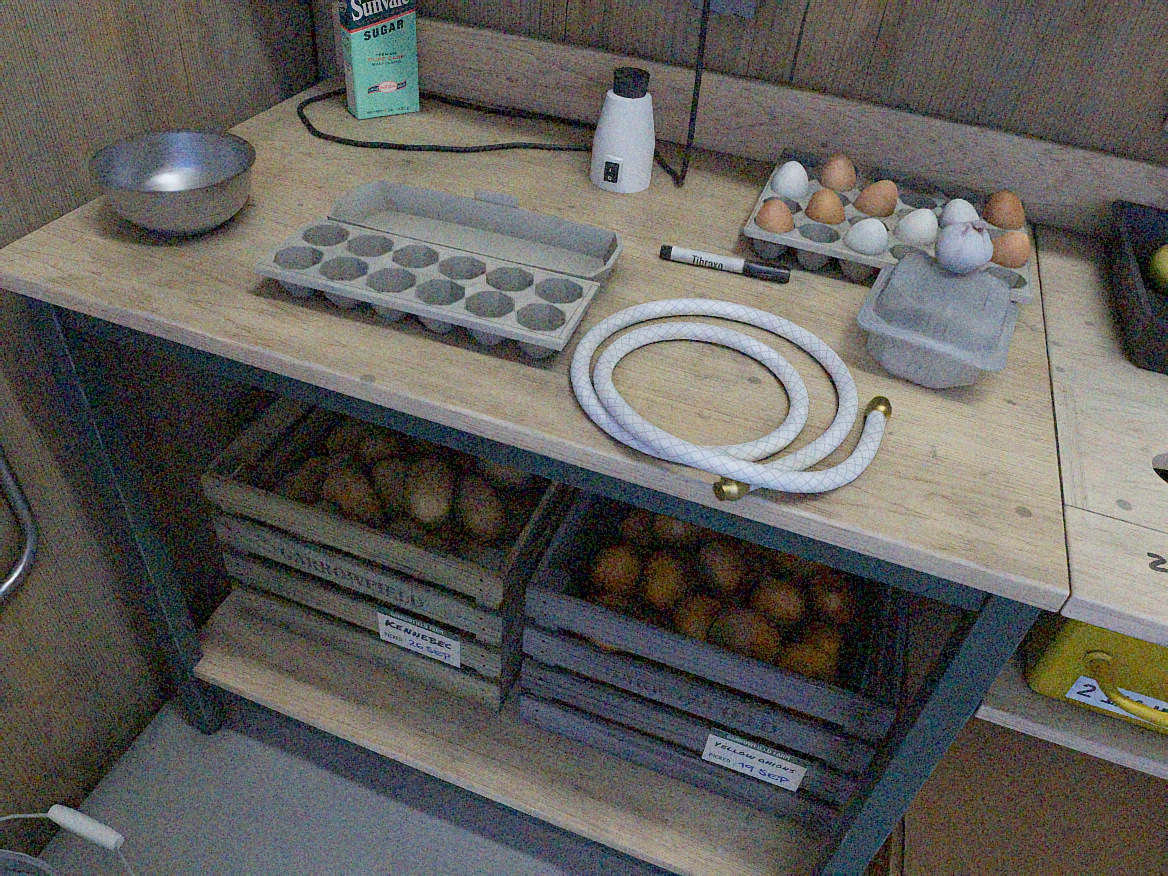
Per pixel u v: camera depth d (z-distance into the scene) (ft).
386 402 2.394
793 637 3.892
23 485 3.326
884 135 3.513
